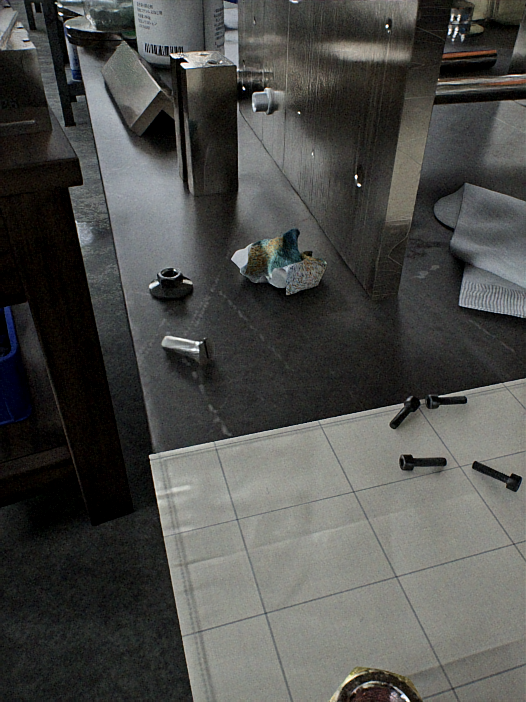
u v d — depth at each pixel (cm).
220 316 39.3
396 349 36.9
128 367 130.2
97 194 199.7
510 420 32.1
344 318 39.4
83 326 74.8
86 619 86.1
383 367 35.5
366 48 36.2
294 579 24.6
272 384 34.2
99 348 77.9
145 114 64.5
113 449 89.7
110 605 87.8
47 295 70.3
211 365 35.4
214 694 21.1
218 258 45.3
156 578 91.3
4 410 91.3
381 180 36.8
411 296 41.6
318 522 26.8
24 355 106.8
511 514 27.3
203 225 49.5
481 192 52.0
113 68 79.3
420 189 56.1
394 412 32.4
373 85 36.0
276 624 23.1
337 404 33.0
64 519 99.3
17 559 93.4
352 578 24.7
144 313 39.4
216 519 26.8
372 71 35.9
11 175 59.1
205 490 28.0
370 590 24.3
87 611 87.1
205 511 27.1
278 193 54.7
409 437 31.0
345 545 25.9
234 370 35.1
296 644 22.5
